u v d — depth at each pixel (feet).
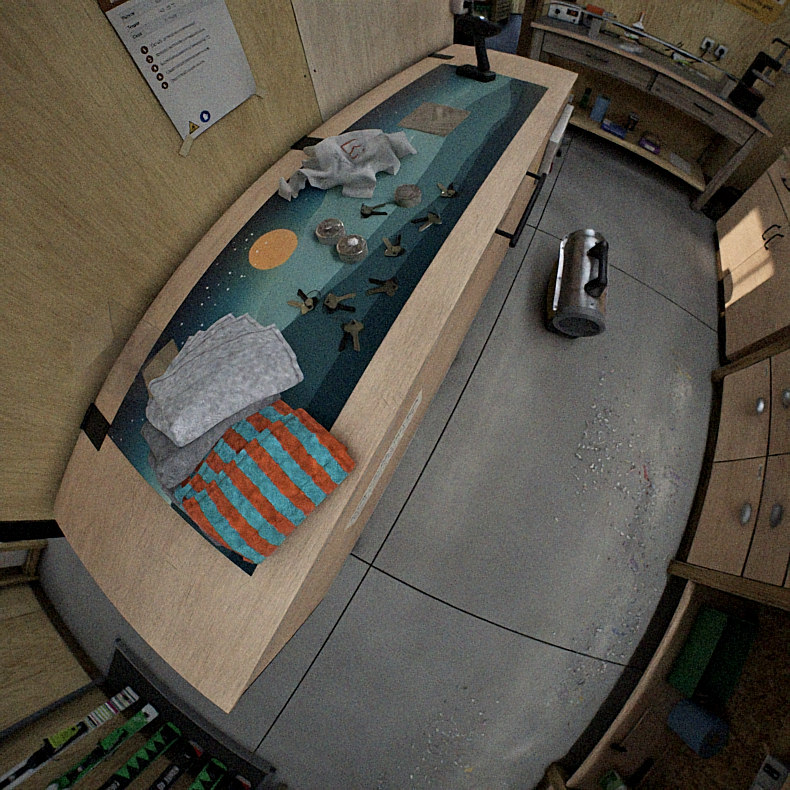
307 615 2.041
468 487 4.024
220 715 2.975
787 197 2.618
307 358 1.387
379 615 3.561
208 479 1.065
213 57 1.004
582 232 3.833
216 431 1.084
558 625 3.335
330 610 3.601
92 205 0.974
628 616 3.237
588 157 6.042
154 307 1.570
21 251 0.731
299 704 3.113
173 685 3.109
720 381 4.021
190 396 1.057
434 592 3.627
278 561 1.134
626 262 4.986
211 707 3.018
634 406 4.182
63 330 1.109
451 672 3.240
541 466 4.038
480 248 1.528
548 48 4.133
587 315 3.536
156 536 1.170
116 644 3.142
